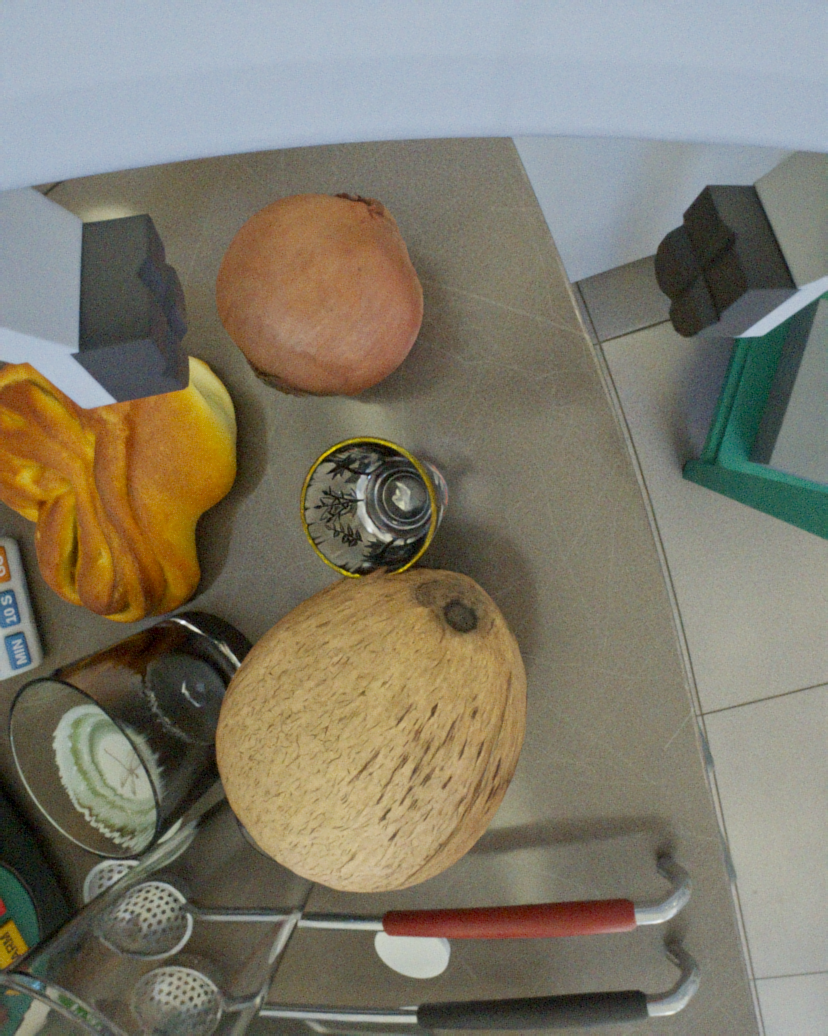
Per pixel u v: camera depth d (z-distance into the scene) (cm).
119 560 23.7
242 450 25.5
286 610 26.2
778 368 80.4
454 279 21.5
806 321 72.7
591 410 20.9
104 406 22.2
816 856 104.8
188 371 7.2
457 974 27.4
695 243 7.2
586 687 22.7
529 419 21.6
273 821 15.4
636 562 21.3
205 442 22.9
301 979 31.0
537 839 24.5
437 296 21.8
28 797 36.0
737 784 107.8
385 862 15.1
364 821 14.8
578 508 21.6
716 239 6.9
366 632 16.4
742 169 59.1
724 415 86.0
